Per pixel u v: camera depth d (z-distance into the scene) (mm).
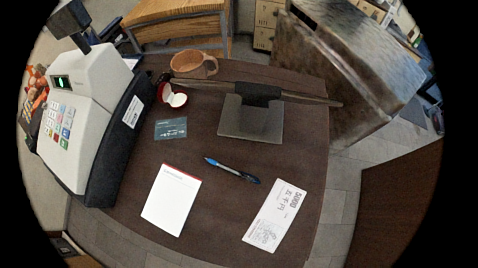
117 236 998
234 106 404
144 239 1007
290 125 385
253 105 284
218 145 373
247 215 309
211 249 281
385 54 414
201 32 690
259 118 314
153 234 293
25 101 556
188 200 319
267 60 1669
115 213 309
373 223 754
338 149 727
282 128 376
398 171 685
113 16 1217
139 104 369
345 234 940
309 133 375
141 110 383
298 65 712
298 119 391
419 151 525
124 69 300
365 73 411
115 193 317
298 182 331
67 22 134
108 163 290
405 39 782
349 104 523
